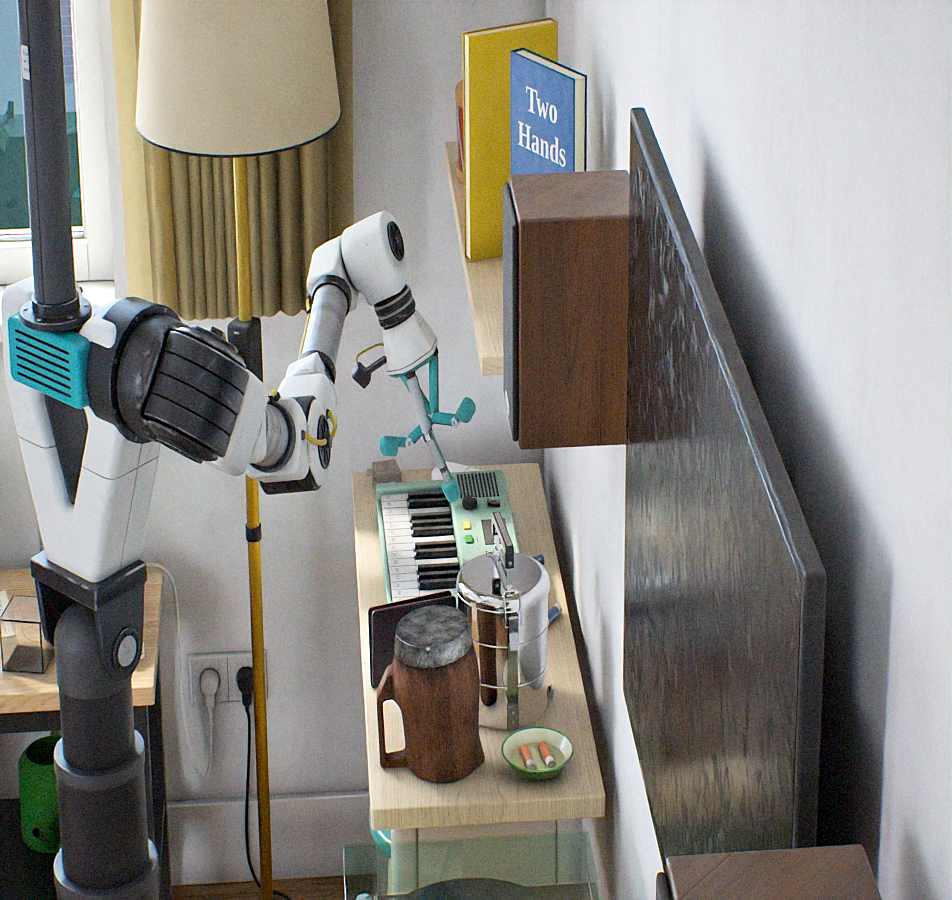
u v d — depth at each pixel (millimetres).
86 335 2955
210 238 4209
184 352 2880
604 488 3599
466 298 4422
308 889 4702
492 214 3623
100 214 4453
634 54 3141
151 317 2948
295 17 3762
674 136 2822
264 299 4253
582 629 3952
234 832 4690
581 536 3928
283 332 4415
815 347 2068
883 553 1841
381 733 3563
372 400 4467
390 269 3527
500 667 3634
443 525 4112
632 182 2671
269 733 4653
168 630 4573
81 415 3104
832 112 1975
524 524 4218
